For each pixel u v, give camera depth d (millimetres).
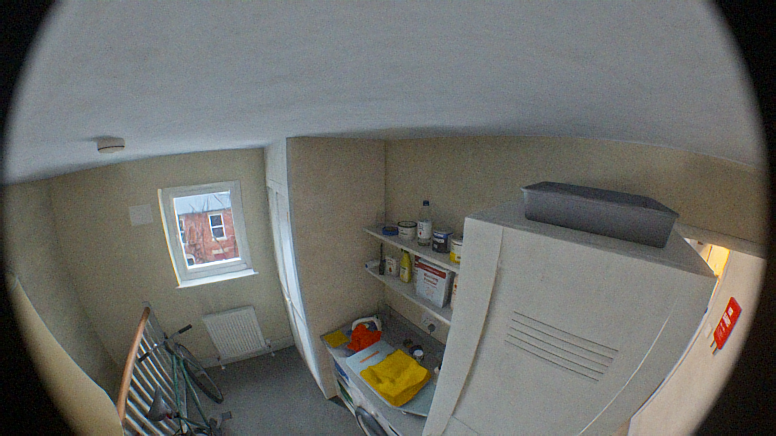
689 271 110
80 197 758
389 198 1637
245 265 2005
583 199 303
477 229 429
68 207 654
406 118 690
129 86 150
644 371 135
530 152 827
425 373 998
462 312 473
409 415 858
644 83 135
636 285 186
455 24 155
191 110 349
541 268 325
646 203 326
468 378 467
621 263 211
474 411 445
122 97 166
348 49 214
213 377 1530
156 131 445
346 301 1594
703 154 223
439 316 1057
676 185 340
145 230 1258
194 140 806
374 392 955
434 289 1133
